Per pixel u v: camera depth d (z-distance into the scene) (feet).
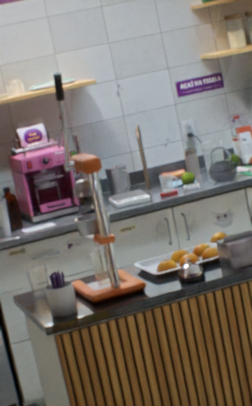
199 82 18.639
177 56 18.465
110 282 10.473
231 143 18.969
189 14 18.449
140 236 16.442
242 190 16.900
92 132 18.138
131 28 18.147
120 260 16.383
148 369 10.261
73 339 9.985
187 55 18.522
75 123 18.026
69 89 17.927
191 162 18.257
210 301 10.387
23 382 16.109
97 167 10.222
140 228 16.428
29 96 16.990
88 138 18.127
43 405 16.482
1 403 16.025
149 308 10.270
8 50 17.521
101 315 10.123
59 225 16.001
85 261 16.207
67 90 17.920
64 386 10.139
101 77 18.078
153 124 18.466
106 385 10.142
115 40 18.082
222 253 10.793
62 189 17.535
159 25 18.302
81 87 17.989
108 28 18.020
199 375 10.441
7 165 17.736
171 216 16.567
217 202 16.786
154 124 18.472
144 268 11.226
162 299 10.302
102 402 10.149
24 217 17.357
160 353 10.303
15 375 16.349
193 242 16.733
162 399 10.348
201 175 18.039
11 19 17.477
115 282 10.442
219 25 18.648
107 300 10.473
